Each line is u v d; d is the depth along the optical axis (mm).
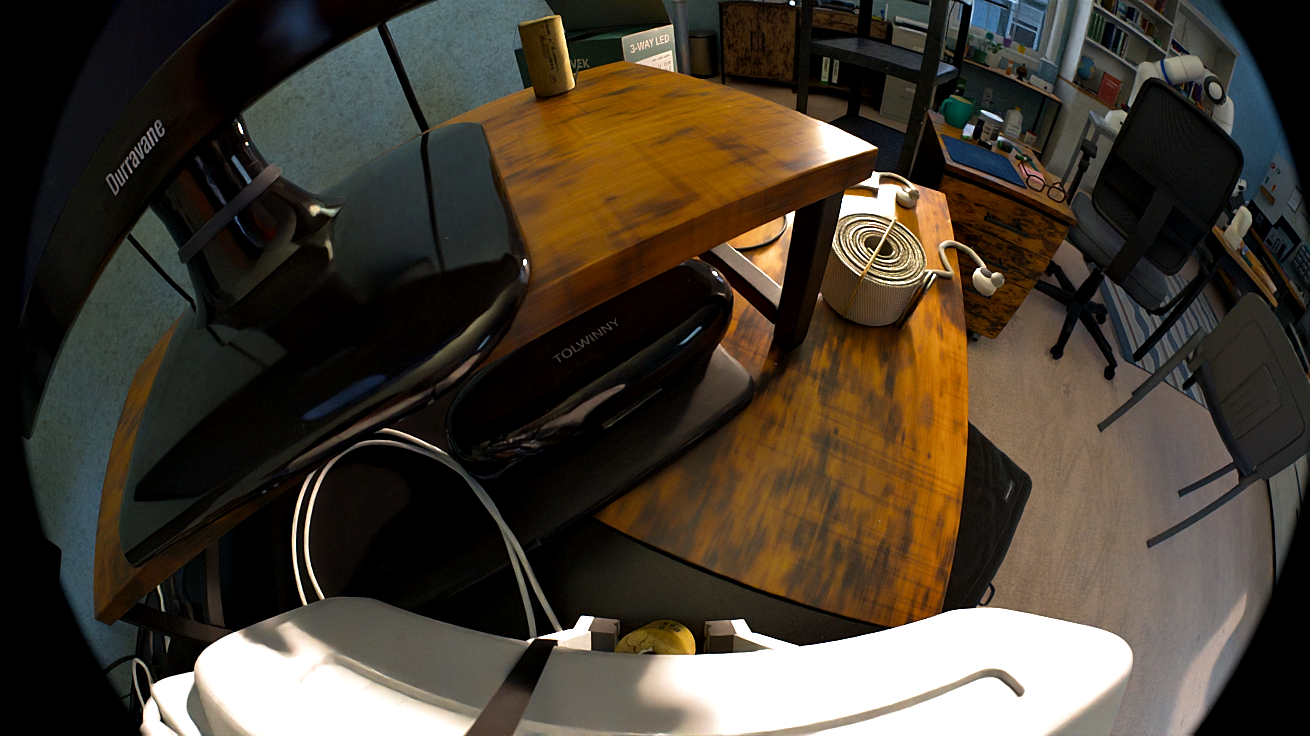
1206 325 865
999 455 613
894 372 206
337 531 149
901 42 1775
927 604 128
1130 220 565
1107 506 629
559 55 179
